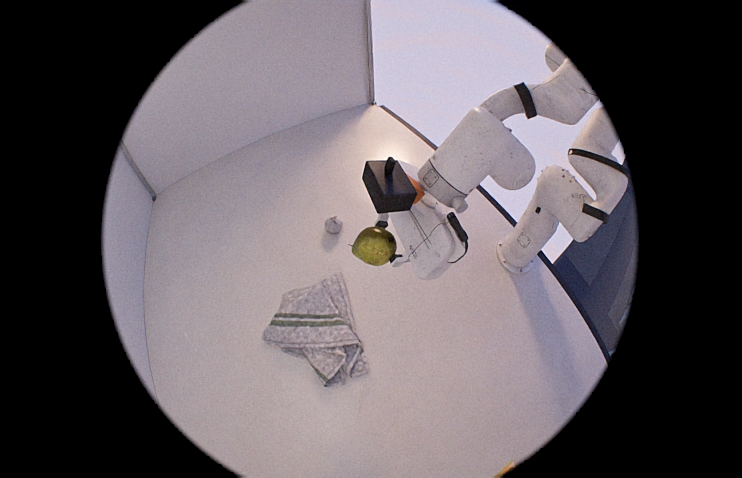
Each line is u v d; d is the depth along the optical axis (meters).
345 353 0.515
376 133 0.994
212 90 0.734
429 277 0.338
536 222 0.475
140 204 0.741
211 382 0.470
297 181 0.845
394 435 0.414
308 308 0.545
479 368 0.485
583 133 0.331
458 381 0.473
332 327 0.533
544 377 0.444
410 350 0.523
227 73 0.716
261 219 0.755
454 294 0.593
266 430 0.415
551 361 0.463
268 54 0.746
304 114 1.054
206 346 0.524
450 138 0.291
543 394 0.419
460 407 0.438
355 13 0.747
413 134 0.983
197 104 0.737
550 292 0.570
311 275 0.639
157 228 0.769
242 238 0.716
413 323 0.558
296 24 0.692
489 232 0.692
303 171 0.874
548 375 0.444
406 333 0.546
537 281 0.593
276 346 0.534
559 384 0.423
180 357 0.498
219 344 0.530
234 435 0.396
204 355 0.510
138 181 0.747
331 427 0.428
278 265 0.659
